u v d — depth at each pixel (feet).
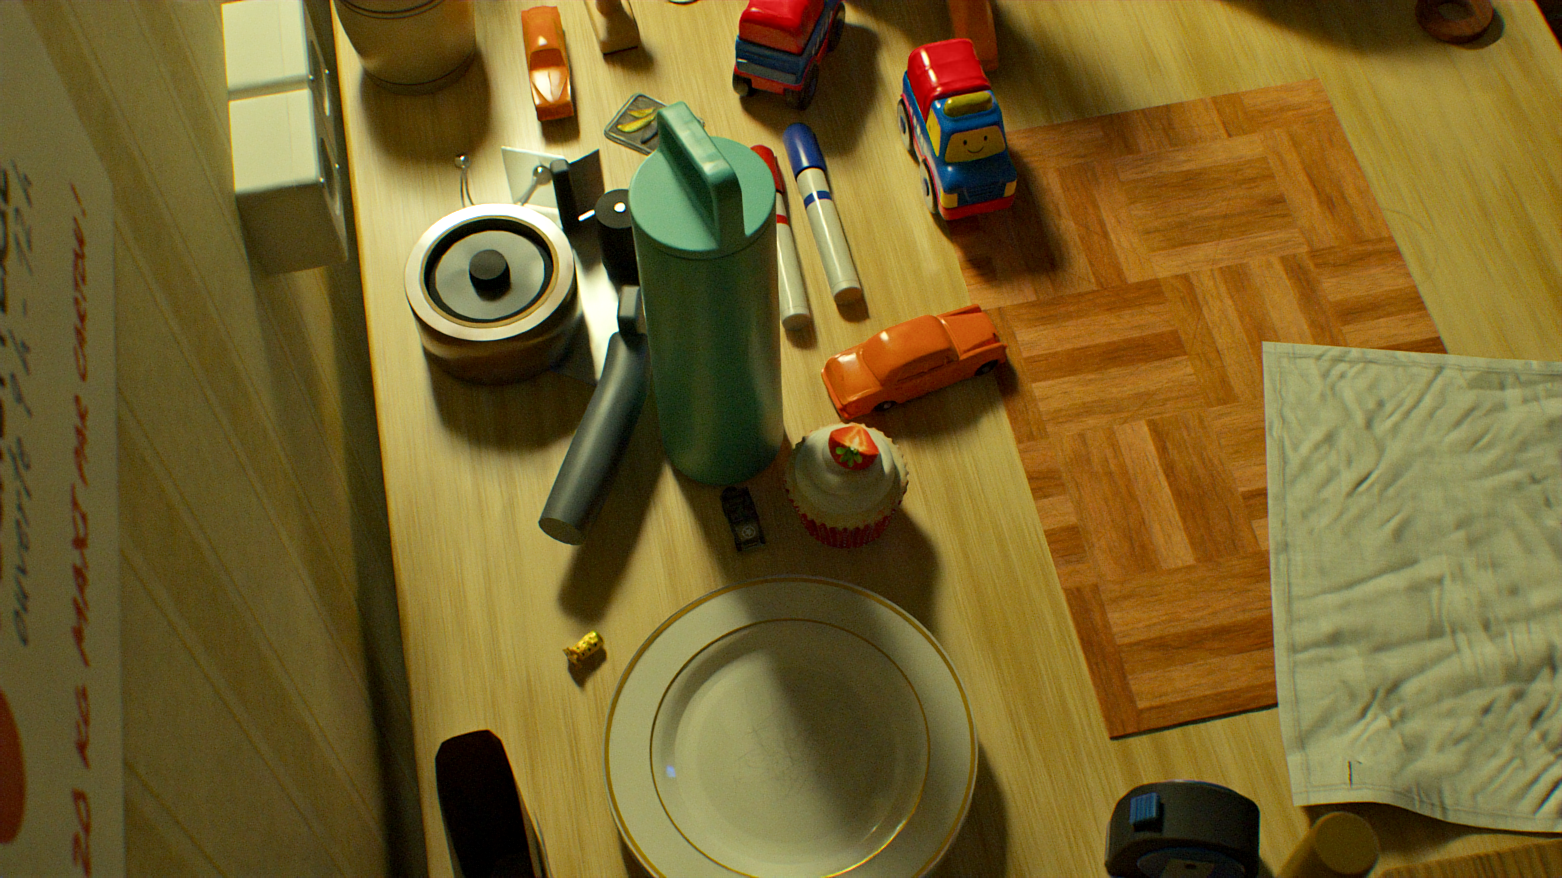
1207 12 4.162
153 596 1.985
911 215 3.884
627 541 3.503
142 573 1.958
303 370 3.283
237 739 2.251
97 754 1.673
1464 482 3.533
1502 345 3.700
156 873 1.805
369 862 3.020
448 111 4.045
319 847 2.631
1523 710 3.301
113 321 2.014
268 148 2.968
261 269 3.043
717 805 3.173
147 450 2.076
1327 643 3.367
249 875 2.183
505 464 3.591
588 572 3.470
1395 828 3.200
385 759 3.393
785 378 3.683
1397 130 3.983
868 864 3.084
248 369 2.767
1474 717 3.295
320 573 3.066
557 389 3.677
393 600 3.911
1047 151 3.959
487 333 3.532
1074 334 3.720
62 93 1.978
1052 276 3.793
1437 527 3.484
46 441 1.695
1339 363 3.673
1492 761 3.255
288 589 2.759
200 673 2.128
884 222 3.876
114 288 2.063
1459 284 3.777
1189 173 3.924
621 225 3.654
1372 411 3.615
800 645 3.316
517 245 3.653
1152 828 3.002
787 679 3.289
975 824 3.213
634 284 3.796
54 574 1.646
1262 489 3.535
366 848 3.016
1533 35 4.115
